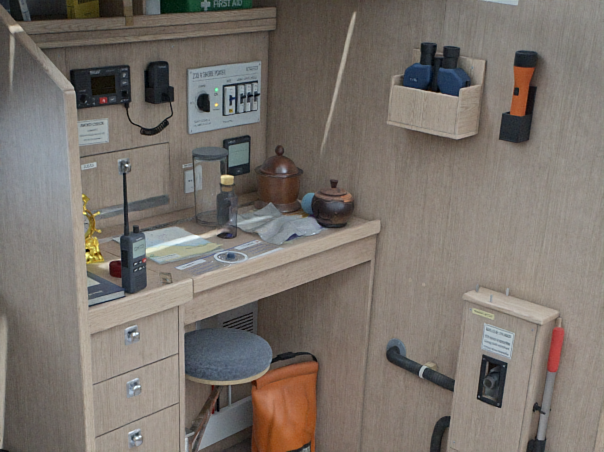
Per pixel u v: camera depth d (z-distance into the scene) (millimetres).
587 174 2518
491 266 2775
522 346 2681
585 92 2465
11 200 2205
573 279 2622
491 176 2697
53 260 2165
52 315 2231
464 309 2772
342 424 3312
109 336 2329
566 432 2768
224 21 2887
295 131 3113
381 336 3114
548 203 2609
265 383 3181
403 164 2876
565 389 2731
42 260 2193
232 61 2994
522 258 2704
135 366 2421
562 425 2770
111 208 2814
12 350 2389
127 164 2786
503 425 2796
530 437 2796
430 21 2693
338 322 3192
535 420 2786
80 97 2608
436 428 2991
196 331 3059
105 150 2742
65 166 2038
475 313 2749
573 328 2662
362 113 2923
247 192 3210
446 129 2634
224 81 2980
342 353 3219
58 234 2124
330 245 2810
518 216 2677
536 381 2710
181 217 2947
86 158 2702
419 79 2675
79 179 2048
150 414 2516
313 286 3221
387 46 2803
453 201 2798
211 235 2814
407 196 2898
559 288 2656
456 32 2651
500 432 2809
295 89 3066
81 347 2187
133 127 2790
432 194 2838
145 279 2409
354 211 3045
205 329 3076
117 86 2686
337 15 2887
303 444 3273
